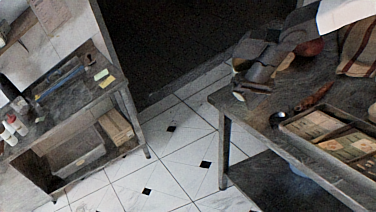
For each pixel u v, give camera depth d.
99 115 2.156
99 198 2.005
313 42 0.742
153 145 1.946
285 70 0.808
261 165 1.230
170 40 2.441
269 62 0.625
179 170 1.713
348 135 0.609
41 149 2.376
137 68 2.532
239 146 1.554
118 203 1.875
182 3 2.618
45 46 1.616
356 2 0.463
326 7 0.500
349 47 0.725
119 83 1.293
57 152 2.286
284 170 1.163
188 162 1.703
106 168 2.118
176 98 2.040
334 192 0.606
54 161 2.246
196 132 1.779
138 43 2.735
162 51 2.431
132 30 2.936
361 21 0.742
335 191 0.601
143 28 2.821
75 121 2.166
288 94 0.765
